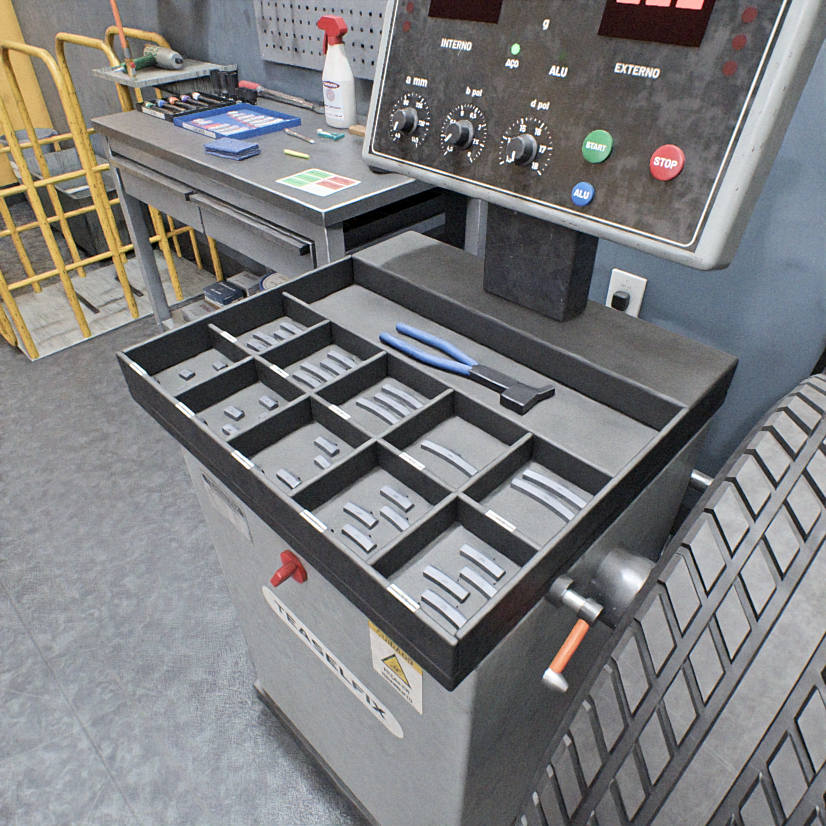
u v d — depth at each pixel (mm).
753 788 354
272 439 702
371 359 770
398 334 887
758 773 358
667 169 573
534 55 646
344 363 822
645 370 725
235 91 1889
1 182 3623
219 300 2157
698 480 983
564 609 651
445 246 1002
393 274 930
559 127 643
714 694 379
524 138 659
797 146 1056
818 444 449
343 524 611
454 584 546
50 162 3398
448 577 552
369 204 1262
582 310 836
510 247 809
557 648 712
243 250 1513
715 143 547
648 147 586
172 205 1688
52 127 3689
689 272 1302
